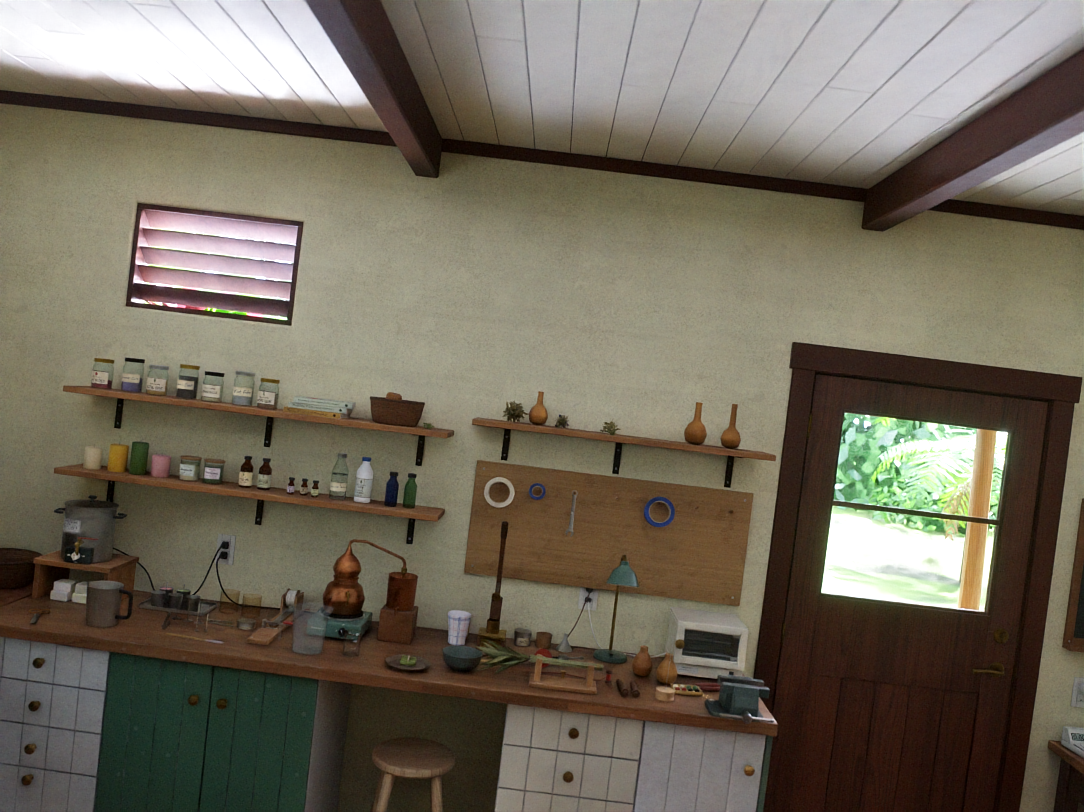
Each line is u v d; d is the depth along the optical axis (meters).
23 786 2.919
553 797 2.892
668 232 3.441
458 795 3.484
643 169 3.421
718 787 2.884
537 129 3.172
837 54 2.215
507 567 3.447
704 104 2.702
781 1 1.970
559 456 3.459
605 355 3.451
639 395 3.451
